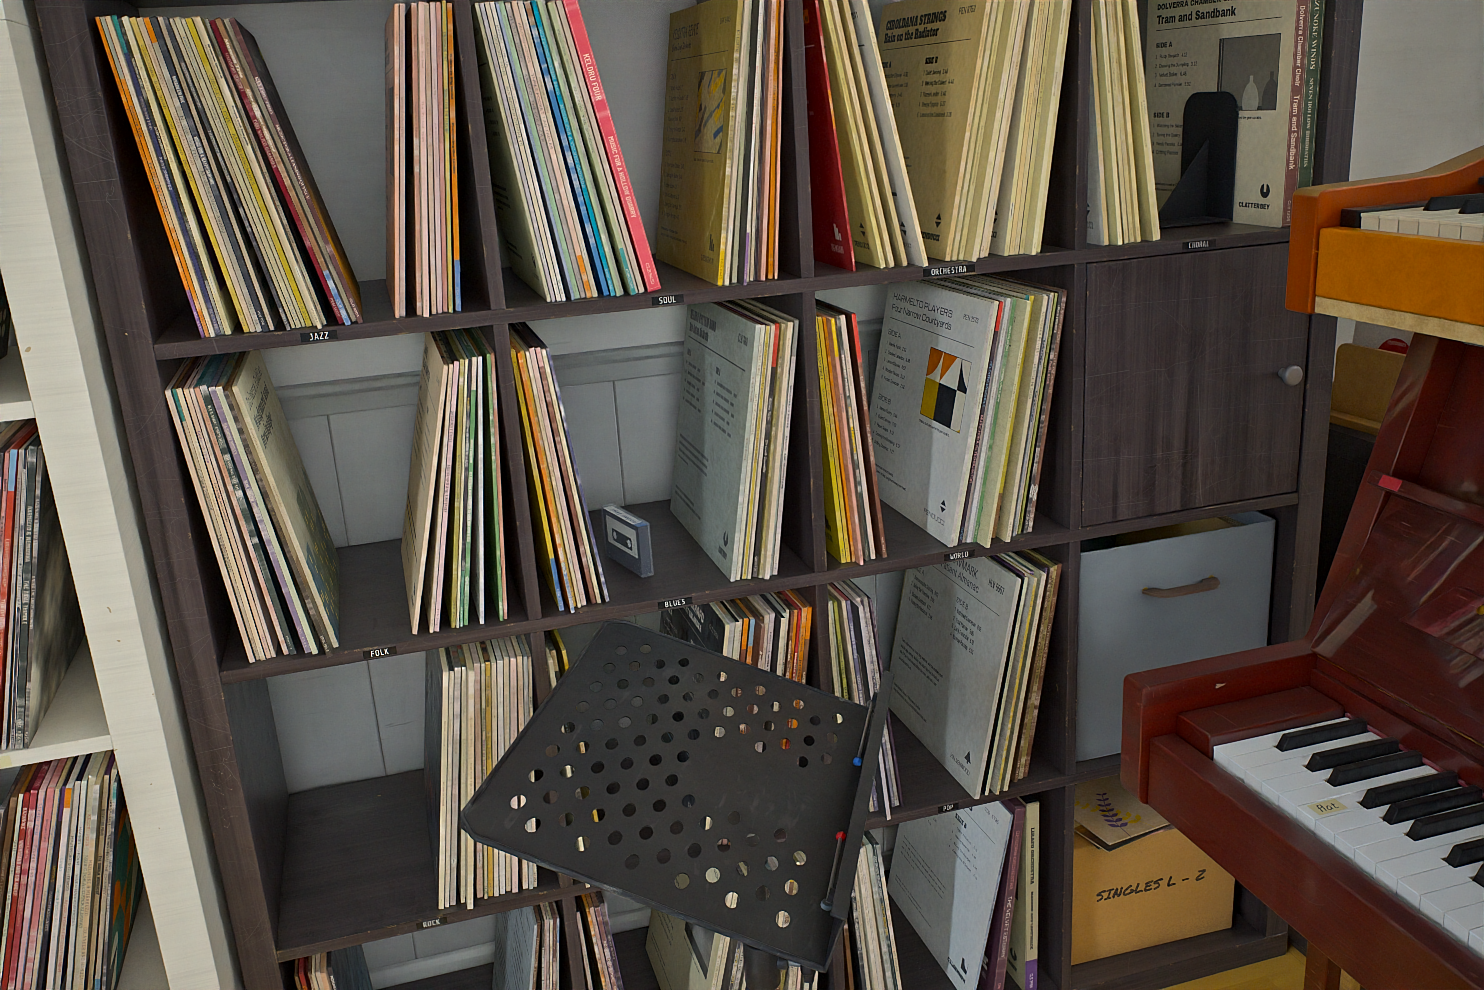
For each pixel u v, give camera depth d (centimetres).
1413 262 111.3
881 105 145.3
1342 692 127.7
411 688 190.1
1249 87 168.2
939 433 168.3
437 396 143.4
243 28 133.4
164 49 123.3
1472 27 213.7
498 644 156.8
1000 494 165.3
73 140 122.5
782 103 145.4
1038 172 153.1
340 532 180.7
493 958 205.4
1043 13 148.8
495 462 144.4
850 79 144.1
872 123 146.4
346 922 156.5
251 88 126.3
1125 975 193.1
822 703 145.4
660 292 143.8
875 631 164.9
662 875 109.8
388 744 191.5
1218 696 129.2
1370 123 213.1
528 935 166.6
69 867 134.3
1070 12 150.5
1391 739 120.6
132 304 127.9
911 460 176.1
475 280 152.5
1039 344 158.5
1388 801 112.3
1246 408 171.1
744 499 155.2
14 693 127.8
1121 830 192.1
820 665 162.8
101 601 127.2
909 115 165.4
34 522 123.6
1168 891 196.7
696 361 173.6
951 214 153.1
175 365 142.2
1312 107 163.1
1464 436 124.5
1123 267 159.7
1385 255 114.3
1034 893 185.7
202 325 131.6
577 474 148.2
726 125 142.0
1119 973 193.6
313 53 164.2
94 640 128.1
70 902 136.4
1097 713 180.7
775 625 160.6
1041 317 157.6
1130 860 193.1
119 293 127.3
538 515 151.2
